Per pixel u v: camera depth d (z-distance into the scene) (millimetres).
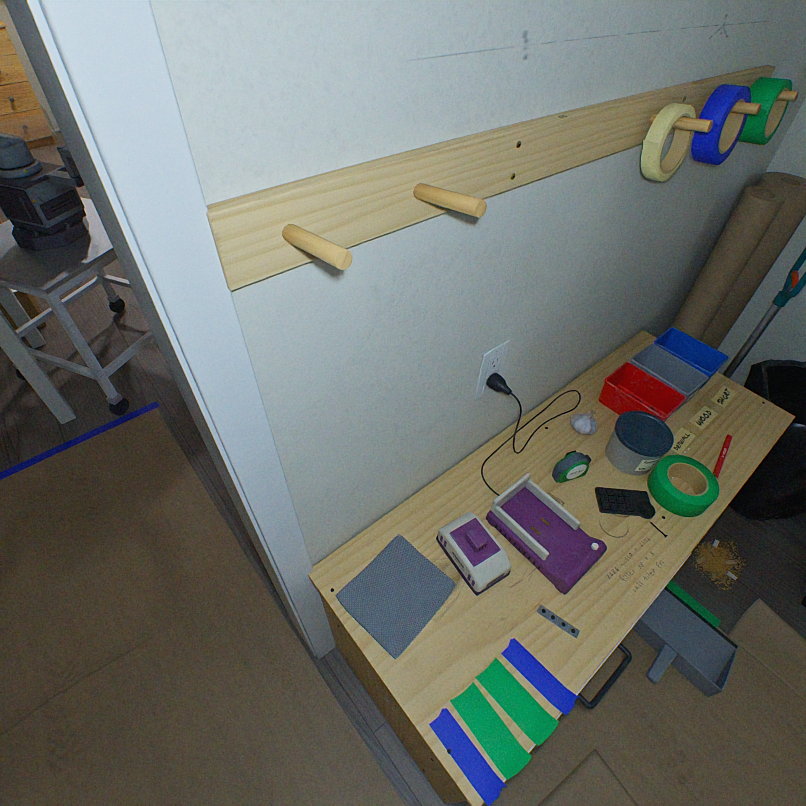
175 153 310
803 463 1237
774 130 848
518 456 1030
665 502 934
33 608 1243
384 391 673
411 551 865
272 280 438
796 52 930
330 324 522
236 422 497
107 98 268
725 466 1022
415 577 831
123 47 259
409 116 428
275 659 1178
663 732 1081
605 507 932
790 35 862
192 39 288
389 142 431
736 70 800
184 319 387
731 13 679
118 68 263
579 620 789
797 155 1204
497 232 624
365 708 1110
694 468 958
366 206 434
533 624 783
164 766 1015
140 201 313
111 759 1020
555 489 972
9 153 1318
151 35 264
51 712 1077
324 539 827
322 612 995
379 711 1106
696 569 1368
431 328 656
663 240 1056
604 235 841
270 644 1203
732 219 1157
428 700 702
